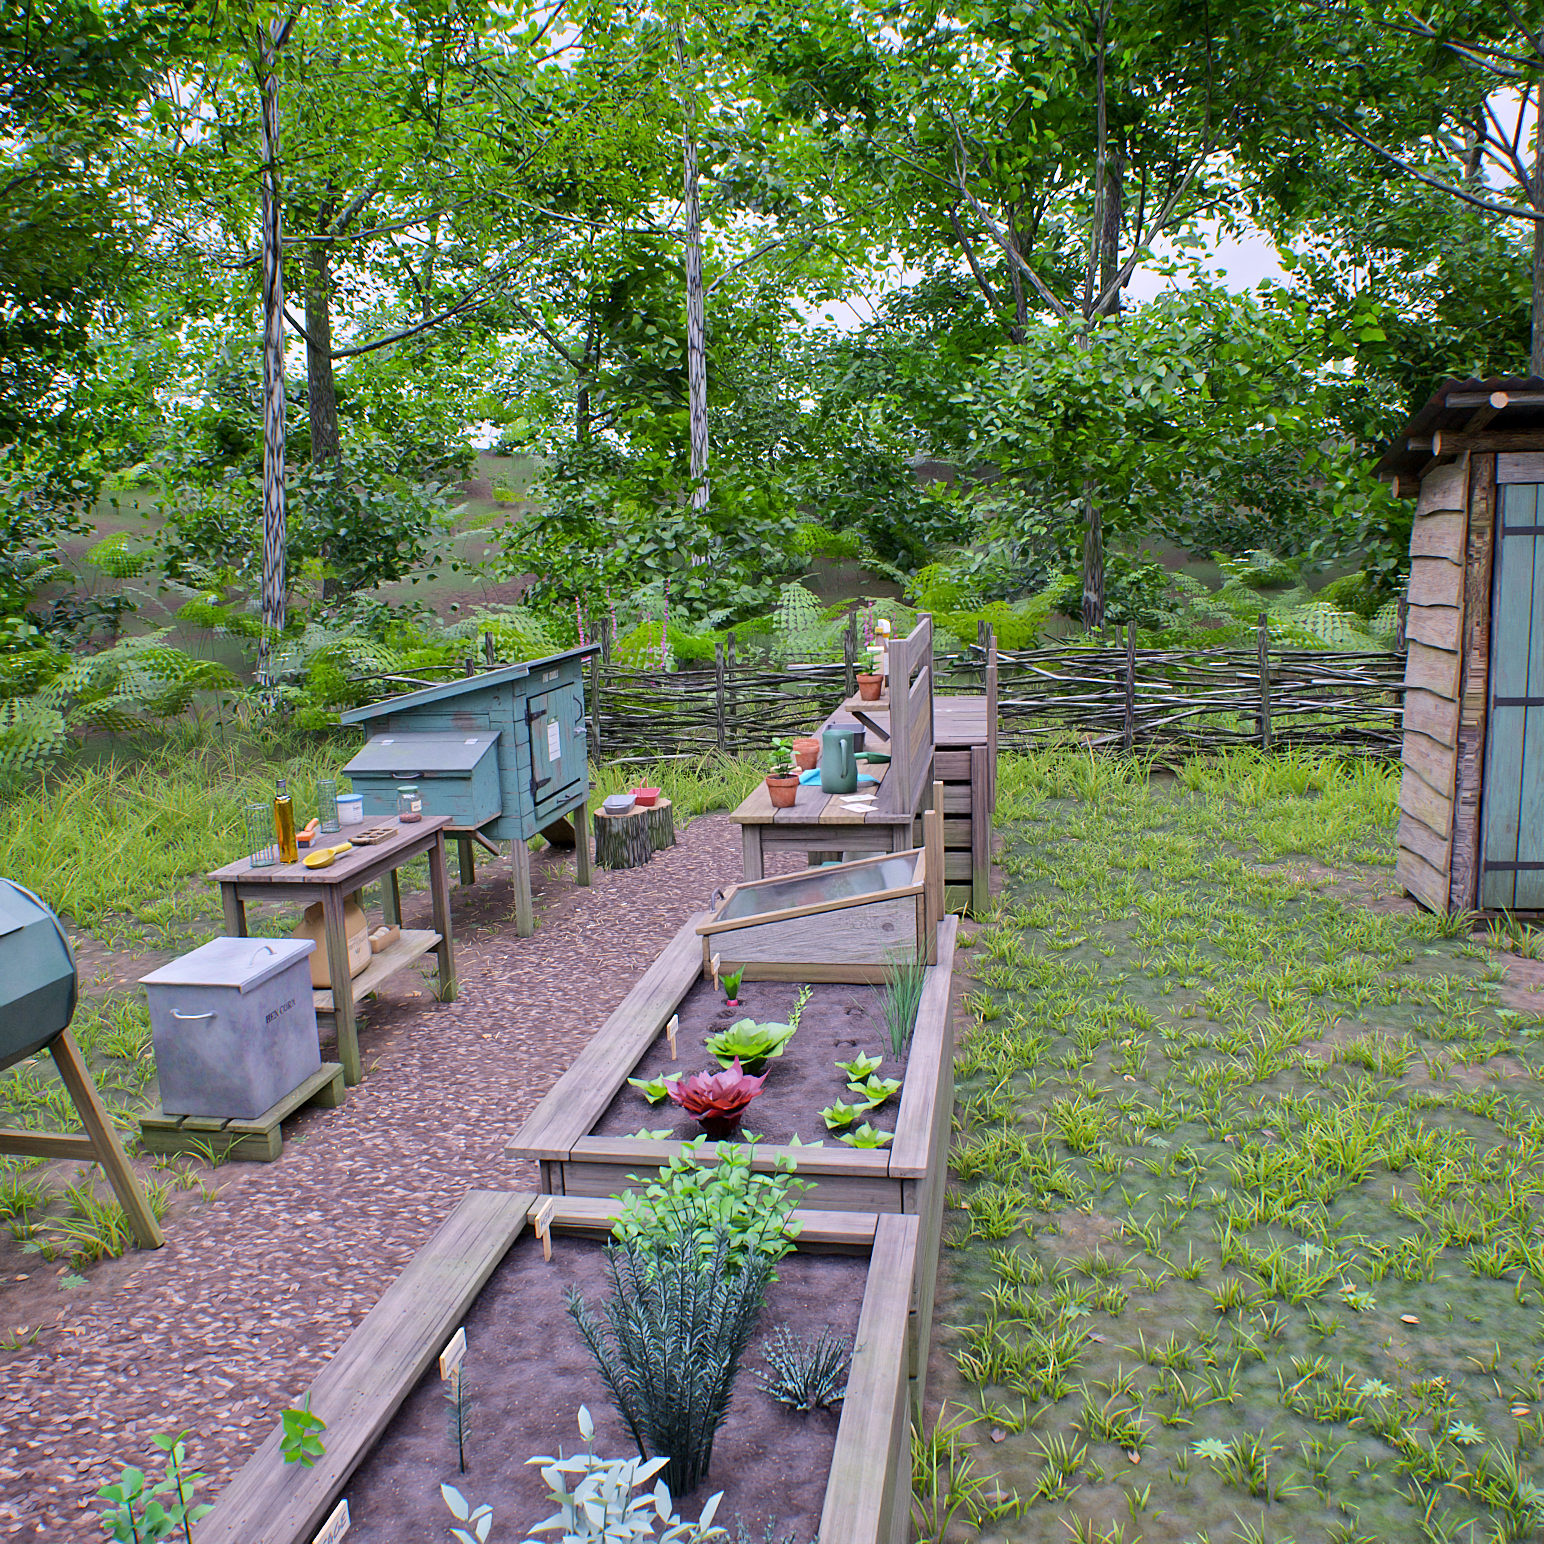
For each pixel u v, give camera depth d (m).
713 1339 1.600
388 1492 1.669
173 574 22.900
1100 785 8.456
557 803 6.227
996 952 5.475
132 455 33.716
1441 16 22.218
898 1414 2.035
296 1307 3.045
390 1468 1.711
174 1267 3.228
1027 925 5.808
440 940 5.065
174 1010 3.787
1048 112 19.023
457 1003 5.106
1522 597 5.129
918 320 20.730
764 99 26.002
